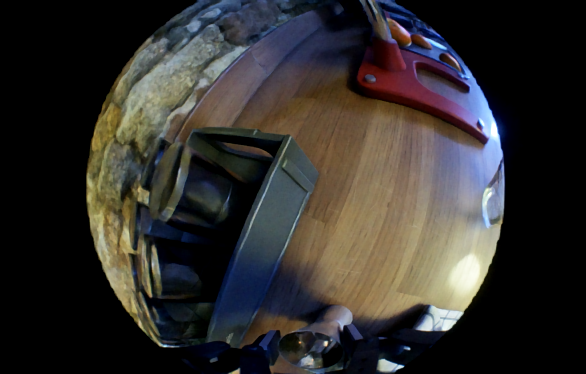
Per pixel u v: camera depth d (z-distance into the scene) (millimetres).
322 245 174
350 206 176
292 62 322
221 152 279
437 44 164
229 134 176
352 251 160
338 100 230
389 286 130
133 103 138
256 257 142
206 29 180
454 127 141
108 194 133
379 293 132
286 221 168
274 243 160
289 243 189
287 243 177
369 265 148
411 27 247
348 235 167
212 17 160
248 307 150
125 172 169
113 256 131
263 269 156
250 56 267
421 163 156
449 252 109
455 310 64
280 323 155
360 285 143
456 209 120
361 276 147
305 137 228
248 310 151
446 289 92
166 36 117
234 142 195
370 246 154
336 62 267
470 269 80
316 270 167
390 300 123
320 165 206
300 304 158
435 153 150
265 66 310
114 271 122
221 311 114
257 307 162
